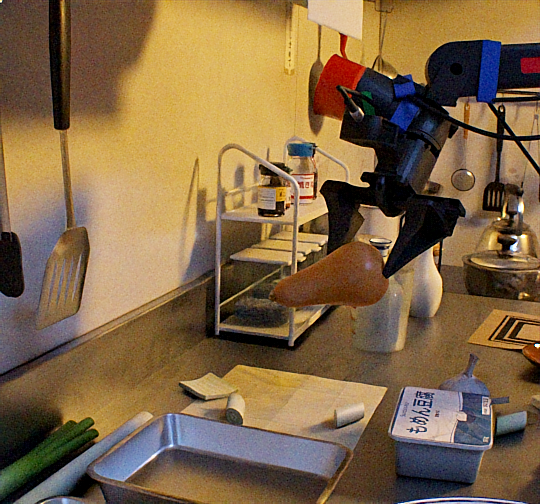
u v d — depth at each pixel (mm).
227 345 1080
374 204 794
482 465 724
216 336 1119
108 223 849
